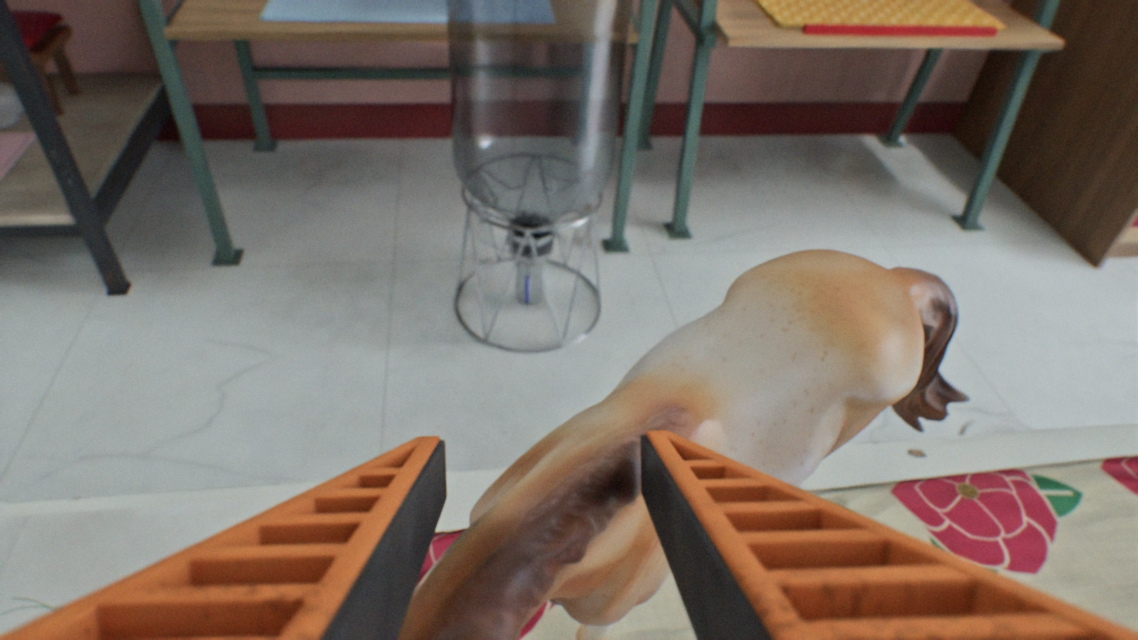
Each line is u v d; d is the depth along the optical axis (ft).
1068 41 6.185
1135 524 1.169
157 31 4.297
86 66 6.155
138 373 4.561
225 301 5.104
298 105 6.614
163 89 6.136
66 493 3.899
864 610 0.230
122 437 4.192
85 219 4.666
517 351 4.884
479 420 4.440
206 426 4.285
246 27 4.398
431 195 6.260
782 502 0.308
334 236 5.743
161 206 5.907
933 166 7.170
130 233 5.618
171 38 4.333
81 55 6.092
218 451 4.158
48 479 3.957
